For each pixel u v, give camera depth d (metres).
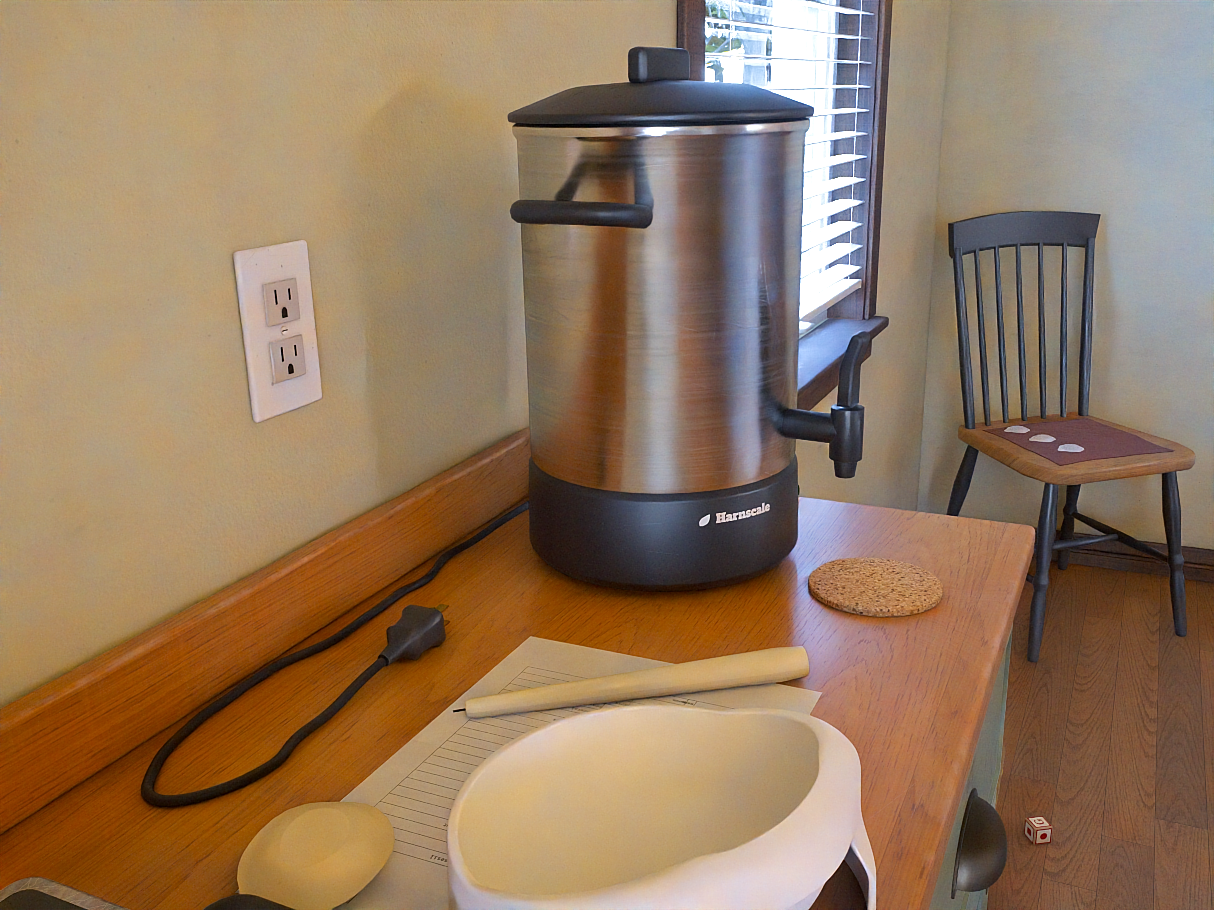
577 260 0.817
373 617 0.857
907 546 0.969
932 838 0.595
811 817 0.488
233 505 0.775
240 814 0.626
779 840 0.473
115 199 0.662
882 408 2.739
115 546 0.689
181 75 0.696
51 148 0.622
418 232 0.935
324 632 0.835
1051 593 3.031
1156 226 2.906
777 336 0.853
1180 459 2.629
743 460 0.858
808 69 2.315
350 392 0.876
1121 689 2.549
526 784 0.597
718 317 0.816
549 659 0.787
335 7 0.815
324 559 0.831
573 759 0.616
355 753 0.680
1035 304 3.074
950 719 0.704
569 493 0.877
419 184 0.929
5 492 0.618
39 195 0.618
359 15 0.840
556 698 0.716
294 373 0.804
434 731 0.701
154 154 0.684
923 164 2.864
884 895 0.553
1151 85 2.826
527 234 0.860
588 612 0.857
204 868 0.583
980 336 2.870
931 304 3.185
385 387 0.916
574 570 0.891
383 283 0.899
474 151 0.998
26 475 0.629
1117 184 2.916
